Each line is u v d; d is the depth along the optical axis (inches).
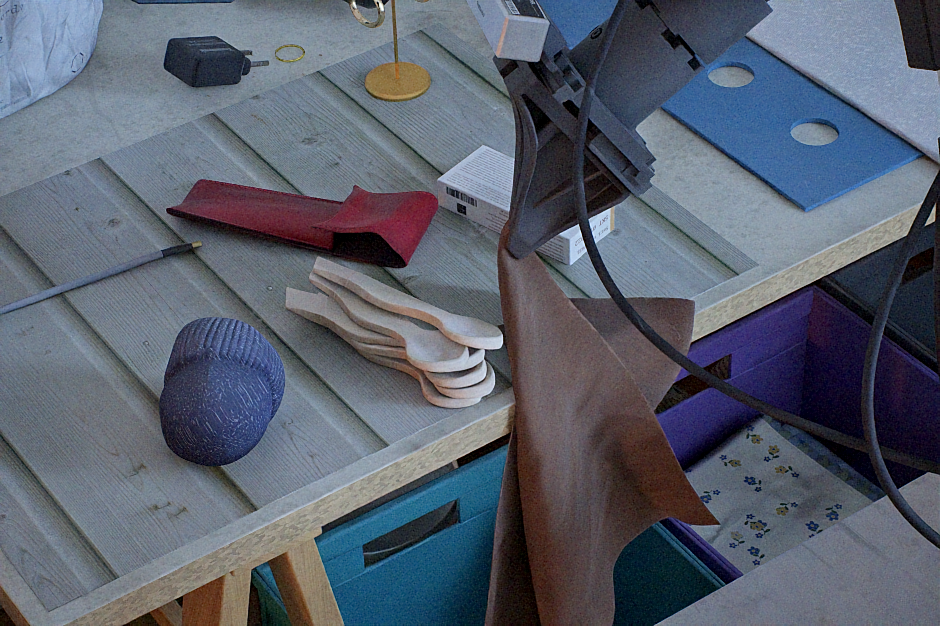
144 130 61.72
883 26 63.89
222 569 49.86
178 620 76.35
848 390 88.11
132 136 61.52
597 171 50.89
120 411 52.87
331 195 59.11
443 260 56.87
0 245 57.88
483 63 63.66
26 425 52.60
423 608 83.14
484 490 81.53
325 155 60.49
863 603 47.45
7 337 55.06
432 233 57.73
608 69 49.68
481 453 95.09
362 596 80.74
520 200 51.54
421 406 52.69
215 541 49.59
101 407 53.00
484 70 63.39
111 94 63.11
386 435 51.97
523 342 52.45
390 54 64.15
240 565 50.14
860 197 58.45
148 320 55.40
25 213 58.90
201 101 62.71
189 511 50.26
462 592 83.98
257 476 51.05
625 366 54.06
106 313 55.66
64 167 60.51
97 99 62.94
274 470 51.19
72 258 57.38
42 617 48.01
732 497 85.11
